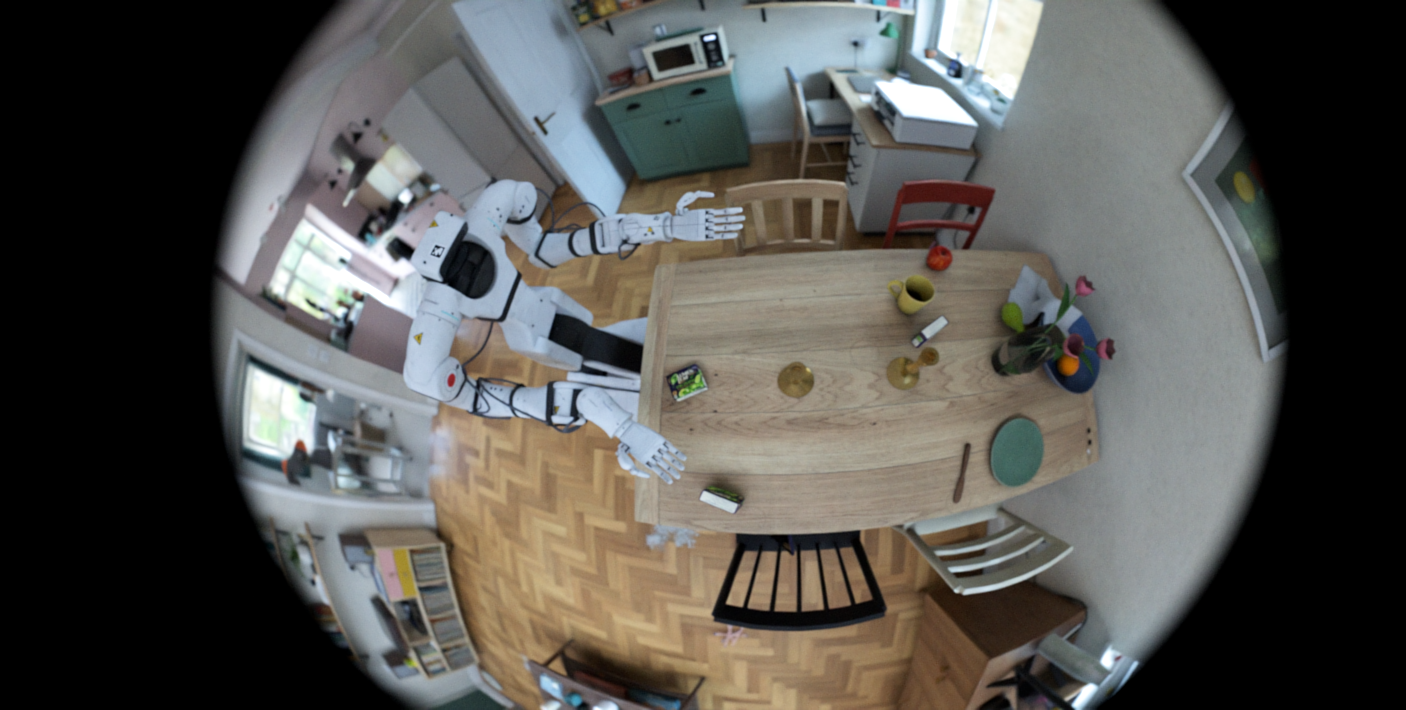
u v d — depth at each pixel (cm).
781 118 204.1
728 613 44.1
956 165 111.3
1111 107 25.2
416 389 33.6
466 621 81.1
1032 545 42.3
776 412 70.1
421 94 75.5
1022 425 56.0
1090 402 52.9
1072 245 62.8
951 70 98.2
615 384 110.9
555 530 125.0
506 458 146.5
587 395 57.1
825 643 84.3
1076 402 54.5
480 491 137.5
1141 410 33.2
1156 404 27.8
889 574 98.4
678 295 87.0
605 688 57.4
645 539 121.0
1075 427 51.8
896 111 96.8
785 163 212.9
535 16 77.4
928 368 68.3
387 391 120.8
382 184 162.5
